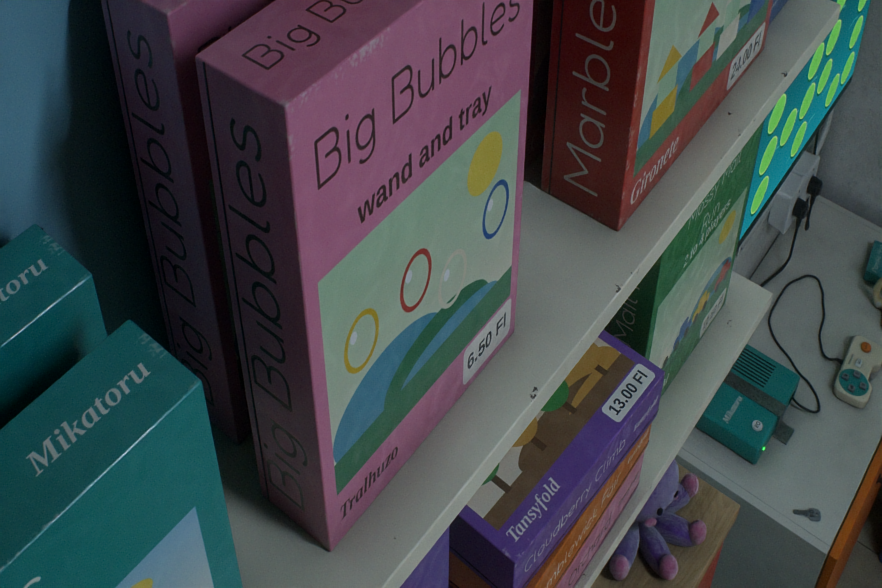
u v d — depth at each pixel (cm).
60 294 47.6
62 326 48.2
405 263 53.9
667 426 109.3
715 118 86.4
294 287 47.2
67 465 40.9
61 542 40.0
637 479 102.5
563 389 91.7
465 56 51.5
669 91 75.3
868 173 222.6
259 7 51.3
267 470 59.1
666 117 76.8
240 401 62.3
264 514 60.4
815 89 169.6
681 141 82.0
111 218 59.0
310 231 45.6
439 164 53.2
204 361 61.3
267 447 57.5
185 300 59.1
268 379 53.4
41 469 40.8
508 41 54.7
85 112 54.5
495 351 68.4
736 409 182.7
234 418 62.4
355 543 59.1
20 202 53.1
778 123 155.7
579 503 87.3
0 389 46.3
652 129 75.0
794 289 209.3
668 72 73.7
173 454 44.1
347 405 54.1
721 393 185.2
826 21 97.4
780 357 196.7
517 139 59.9
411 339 57.6
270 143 43.0
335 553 58.6
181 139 50.7
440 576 75.2
